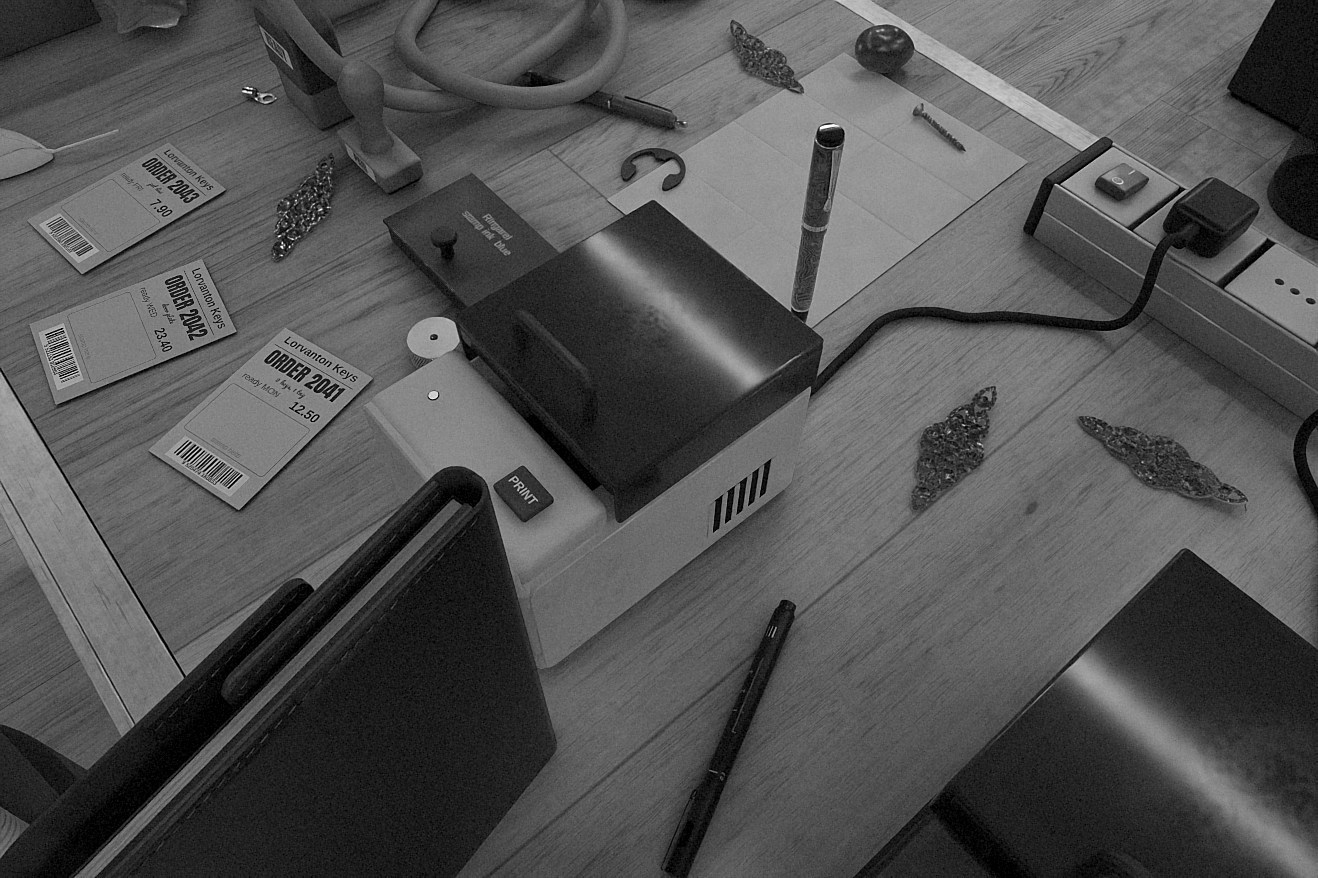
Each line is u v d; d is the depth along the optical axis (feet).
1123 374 1.911
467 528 0.890
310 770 0.878
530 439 1.398
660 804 1.462
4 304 2.012
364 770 0.971
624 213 2.155
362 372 1.904
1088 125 6.464
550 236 2.120
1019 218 2.151
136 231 2.118
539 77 2.379
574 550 1.367
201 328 1.966
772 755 1.503
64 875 0.794
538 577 1.345
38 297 2.023
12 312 2.000
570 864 1.416
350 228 2.134
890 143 2.284
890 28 2.352
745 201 2.176
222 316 1.984
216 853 0.815
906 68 2.445
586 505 1.338
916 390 1.890
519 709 1.263
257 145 2.285
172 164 2.237
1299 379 1.810
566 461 1.575
